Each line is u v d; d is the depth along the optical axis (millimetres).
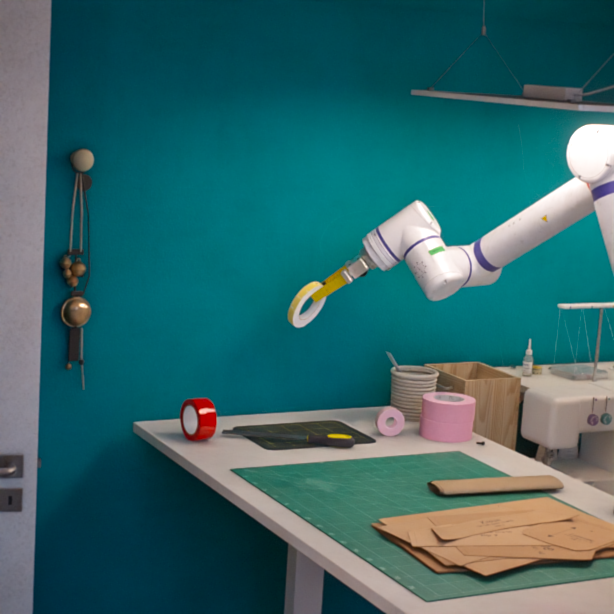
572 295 4202
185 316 3662
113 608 3716
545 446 3659
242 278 3715
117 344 3593
